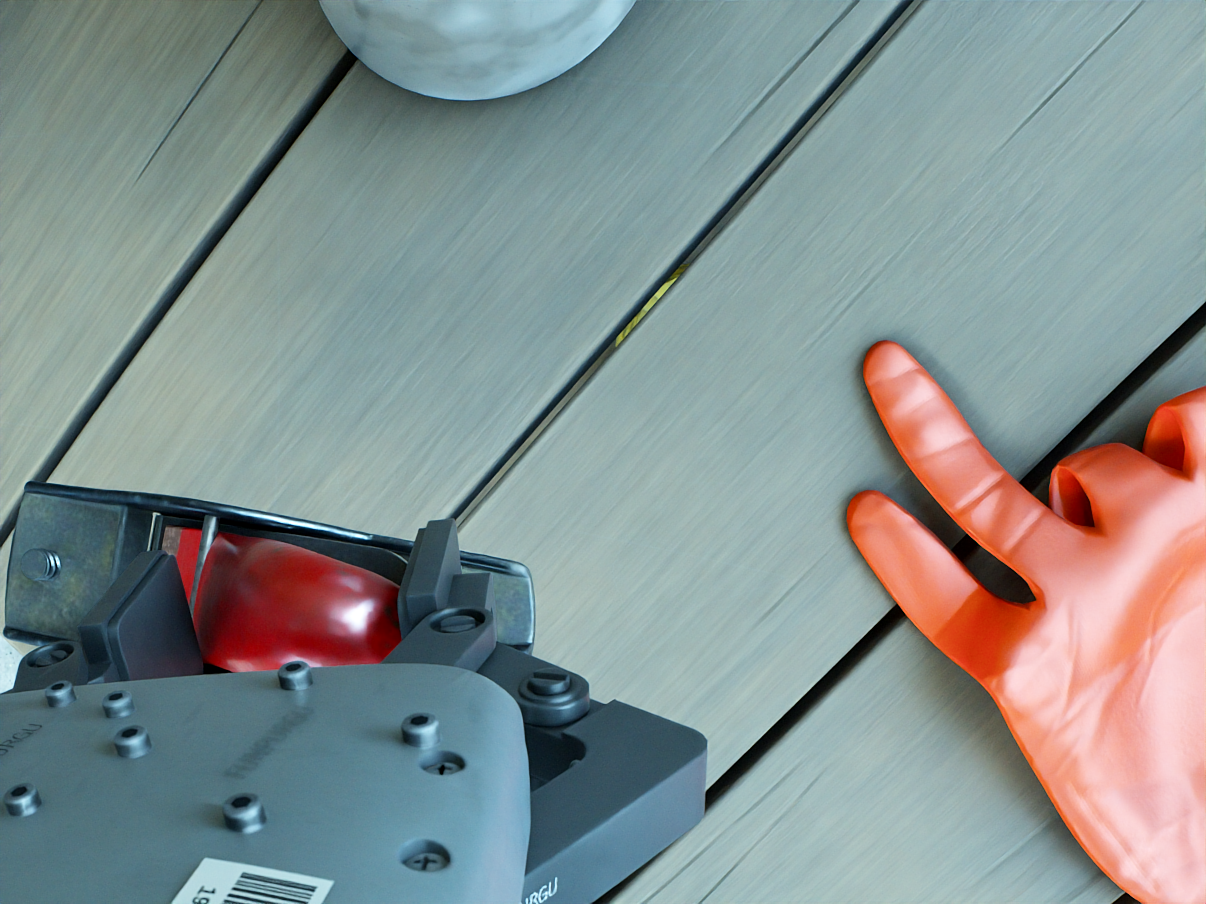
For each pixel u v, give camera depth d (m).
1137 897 0.276
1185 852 0.270
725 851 0.312
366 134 0.281
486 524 0.304
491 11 0.221
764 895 0.312
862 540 0.276
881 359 0.261
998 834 0.289
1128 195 0.239
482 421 0.296
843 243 0.259
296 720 0.137
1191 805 0.268
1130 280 0.244
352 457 0.308
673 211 0.267
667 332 0.277
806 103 0.252
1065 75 0.236
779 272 0.265
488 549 0.306
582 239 0.275
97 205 0.305
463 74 0.251
